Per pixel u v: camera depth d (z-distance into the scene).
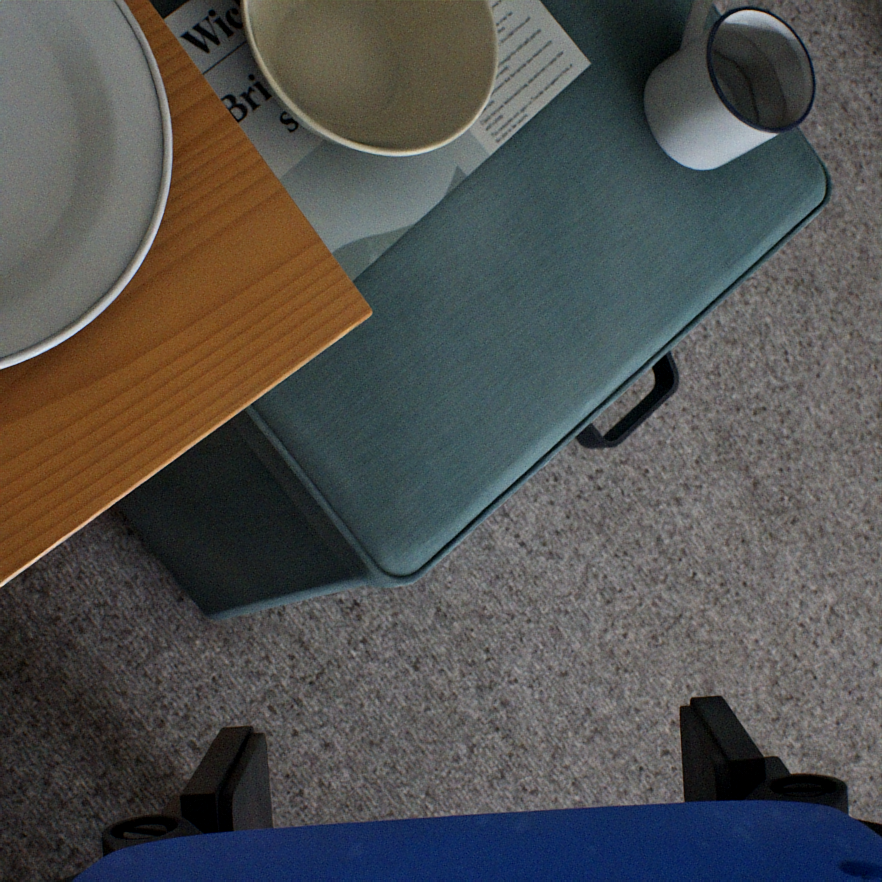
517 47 0.979
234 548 1.056
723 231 1.042
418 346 0.914
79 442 0.566
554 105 0.989
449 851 0.165
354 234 0.900
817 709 1.493
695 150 1.009
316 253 0.625
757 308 1.555
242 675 1.237
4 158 0.566
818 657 1.506
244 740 0.245
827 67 1.663
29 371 0.563
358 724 1.275
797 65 1.003
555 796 1.345
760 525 1.504
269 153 0.884
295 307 0.616
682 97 0.985
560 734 1.359
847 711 1.510
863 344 1.611
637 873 0.154
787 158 1.082
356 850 0.169
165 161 0.582
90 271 0.563
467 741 1.317
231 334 0.602
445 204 0.939
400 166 0.923
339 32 0.907
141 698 1.197
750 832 0.169
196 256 0.601
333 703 1.268
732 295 1.543
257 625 1.251
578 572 1.399
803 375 1.565
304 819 1.238
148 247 0.572
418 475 0.901
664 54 1.045
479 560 1.355
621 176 1.005
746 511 1.500
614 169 1.003
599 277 0.984
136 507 1.156
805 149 1.097
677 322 1.016
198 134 0.612
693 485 1.477
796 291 1.583
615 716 1.388
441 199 0.932
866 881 0.153
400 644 1.306
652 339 1.002
